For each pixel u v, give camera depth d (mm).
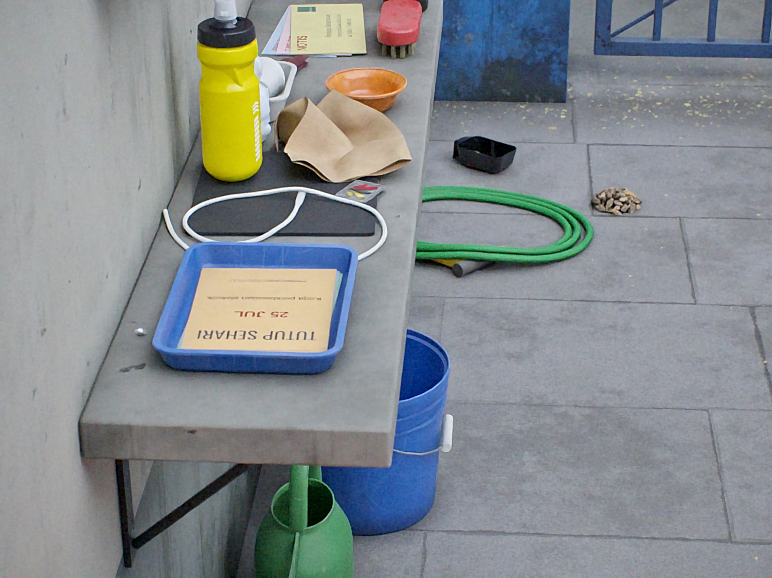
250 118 2156
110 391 1767
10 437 1486
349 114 2279
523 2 4497
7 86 1450
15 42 1471
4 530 1475
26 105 1510
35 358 1560
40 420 1583
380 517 2907
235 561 2821
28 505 1549
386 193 2181
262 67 2401
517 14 4512
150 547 2111
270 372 1793
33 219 1542
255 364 1785
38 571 1590
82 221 1724
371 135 2288
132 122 1946
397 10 2646
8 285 1468
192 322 1877
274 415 1726
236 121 2148
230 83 2130
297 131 2234
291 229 2081
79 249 1714
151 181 2061
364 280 1976
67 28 1645
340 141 2272
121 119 1889
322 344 1834
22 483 1528
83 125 1718
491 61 4573
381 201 2160
